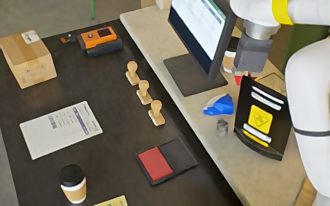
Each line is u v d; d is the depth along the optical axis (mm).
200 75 1324
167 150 1234
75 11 3358
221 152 1131
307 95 707
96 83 1442
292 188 1054
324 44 719
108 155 1229
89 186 1158
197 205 1113
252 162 1108
